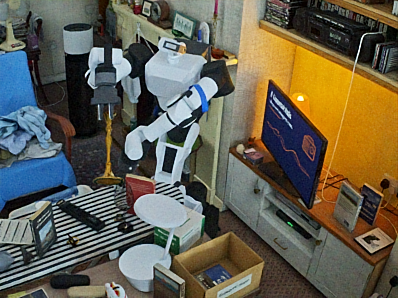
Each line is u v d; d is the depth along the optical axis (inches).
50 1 181.50
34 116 122.75
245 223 127.96
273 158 113.52
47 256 71.75
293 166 103.02
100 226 77.45
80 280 69.00
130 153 79.98
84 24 148.94
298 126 98.94
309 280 106.21
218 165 127.49
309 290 107.78
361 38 83.49
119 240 76.18
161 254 71.08
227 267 75.10
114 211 82.37
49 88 193.83
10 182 118.42
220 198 130.99
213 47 111.85
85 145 156.93
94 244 74.96
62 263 70.95
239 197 123.33
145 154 83.00
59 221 79.06
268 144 115.97
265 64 113.93
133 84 141.28
